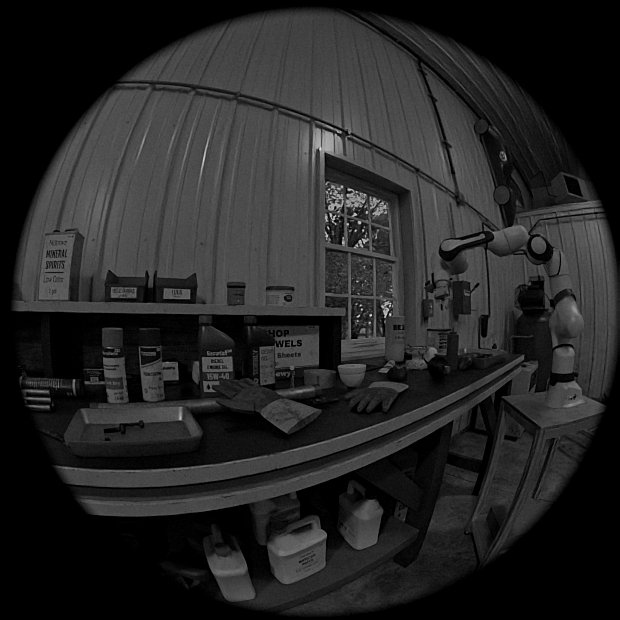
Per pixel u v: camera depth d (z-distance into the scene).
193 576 0.480
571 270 2.588
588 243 2.264
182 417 0.517
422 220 1.892
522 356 1.285
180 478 0.324
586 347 2.352
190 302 0.815
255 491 0.402
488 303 2.534
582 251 2.383
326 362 1.145
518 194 4.342
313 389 0.758
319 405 0.702
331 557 0.702
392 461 1.357
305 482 0.460
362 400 0.659
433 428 0.700
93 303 0.600
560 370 0.719
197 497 0.350
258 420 0.577
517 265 3.419
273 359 0.830
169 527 0.744
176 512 0.318
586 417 0.532
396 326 1.367
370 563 0.652
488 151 3.153
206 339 0.685
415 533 0.794
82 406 0.461
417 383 0.906
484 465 1.332
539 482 0.856
